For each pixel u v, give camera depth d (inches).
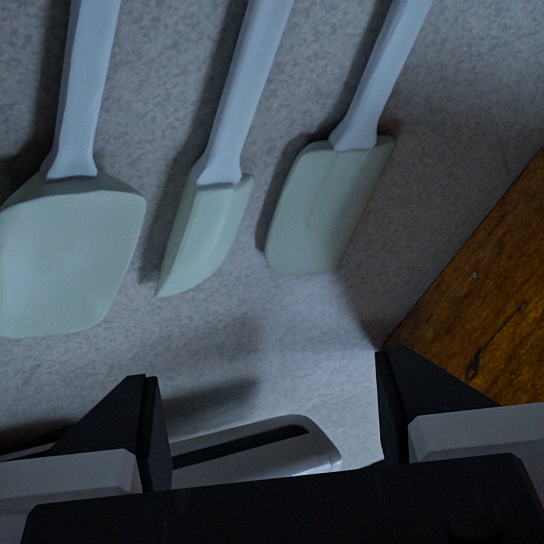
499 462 5.09
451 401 6.21
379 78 16.14
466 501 4.85
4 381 19.13
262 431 22.30
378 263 21.04
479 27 16.66
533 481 5.56
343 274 20.84
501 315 20.81
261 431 22.30
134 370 20.58
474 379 21.42
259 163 17.14
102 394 20.81
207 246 17.40
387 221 19.98
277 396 23.82
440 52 16.76
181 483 21.15
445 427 5.71
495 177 20.26
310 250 19.11
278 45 15.23
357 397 25.52
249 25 14.25
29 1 12.97
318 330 22.20
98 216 15.64
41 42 13.53
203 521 4.92
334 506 4.92
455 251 21.87
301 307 21.20
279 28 14.46
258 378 22.81
